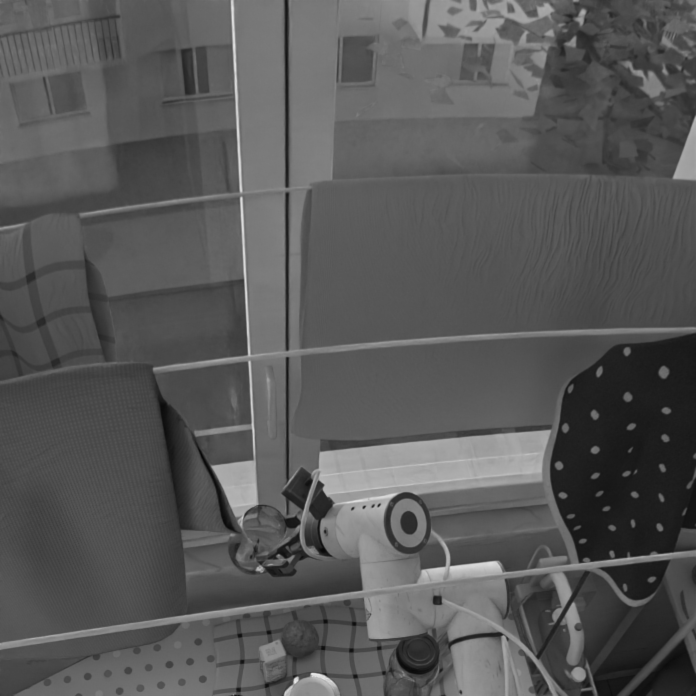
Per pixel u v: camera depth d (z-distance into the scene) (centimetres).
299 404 90.3
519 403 93.3
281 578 177.2
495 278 77.0
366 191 67.7
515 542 177.9
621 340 86.4
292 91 81.2
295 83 80.3
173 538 73.8
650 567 81.0
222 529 73.5
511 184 68.4
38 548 69.8
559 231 72.1
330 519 116.3
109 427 60.1
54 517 68.0
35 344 76.1
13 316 72.4
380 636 112.0
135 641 86.7
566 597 159.0
